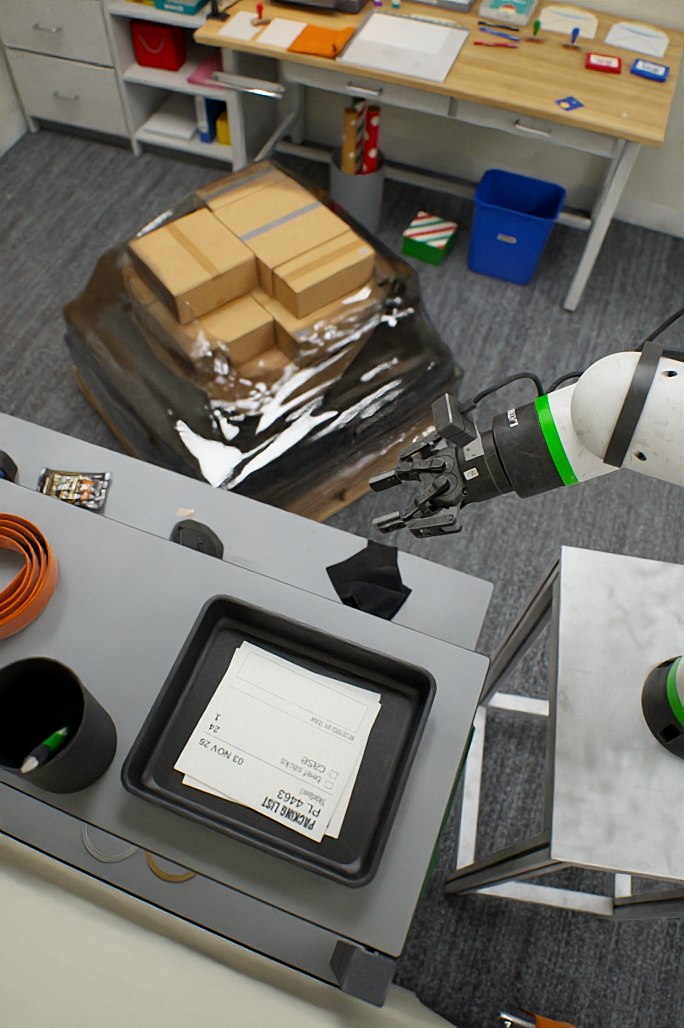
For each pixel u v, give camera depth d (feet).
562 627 3.630
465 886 4.947
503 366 8.367
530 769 6.174
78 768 1.744
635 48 7.282
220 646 2.078
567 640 3.597
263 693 2.005
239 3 7.636
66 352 8.404
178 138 9.873
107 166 10.132
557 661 3.562
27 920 1.176
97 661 2.061
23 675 1.775
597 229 7.756
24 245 9.310
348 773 1.903
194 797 1.876
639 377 2.022
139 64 9.300
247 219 6.596
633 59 7.198
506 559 7.154
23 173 10.059
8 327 8.595
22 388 8.138
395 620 3.676
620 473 7.667
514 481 2.624
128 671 2.049
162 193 9.834
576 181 9.515
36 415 7.953
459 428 2.506
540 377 8.295
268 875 1.796
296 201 6.730
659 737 3.332
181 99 10.255
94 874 3.082
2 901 1.251
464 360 8.403
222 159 9.785
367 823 1.850
